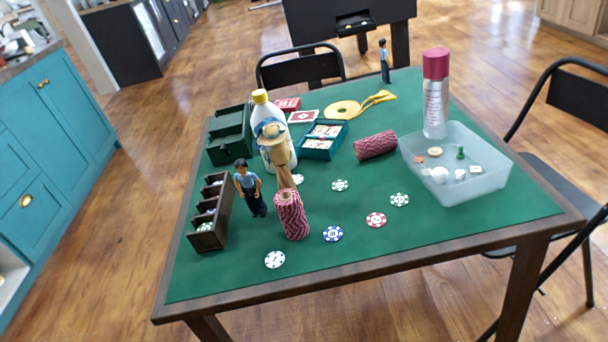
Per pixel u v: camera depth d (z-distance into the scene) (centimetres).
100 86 415.4
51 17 715.6
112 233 203.1
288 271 63.9
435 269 140.4
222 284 64.6
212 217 72.9
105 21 382.1
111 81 413.5
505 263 135.8
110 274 176.8
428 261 60.8
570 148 178.5
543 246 67.2
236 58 421.8
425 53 75.6
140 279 169.8
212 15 679.8
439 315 125.3
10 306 167.4
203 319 68.7
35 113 204.8
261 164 93.6
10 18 260.1
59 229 210.4
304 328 132.3
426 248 61.7
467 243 60.7
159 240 189.6
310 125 97.6
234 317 142.4
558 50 266.0
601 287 120.3
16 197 177.9
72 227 216.4
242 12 639.3
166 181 235.5
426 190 72.8
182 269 69.7
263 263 66.6
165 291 66.4
